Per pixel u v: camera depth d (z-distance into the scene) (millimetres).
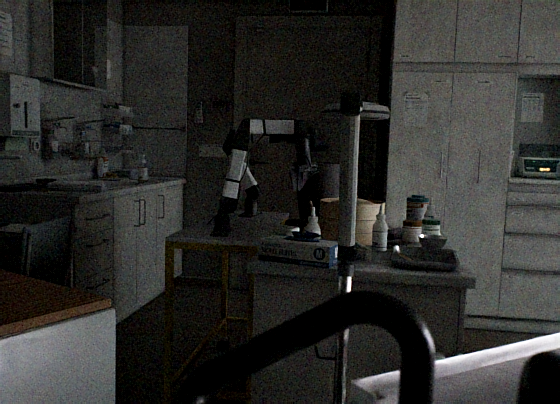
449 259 1963
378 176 4383
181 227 4640
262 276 1835
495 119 3604
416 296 1764
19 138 3186
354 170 1340
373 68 4294
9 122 3006
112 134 4472
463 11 3569
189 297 4368
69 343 1297
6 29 3123
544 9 3495
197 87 4536
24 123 3122
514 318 3757
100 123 4270
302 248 1792
